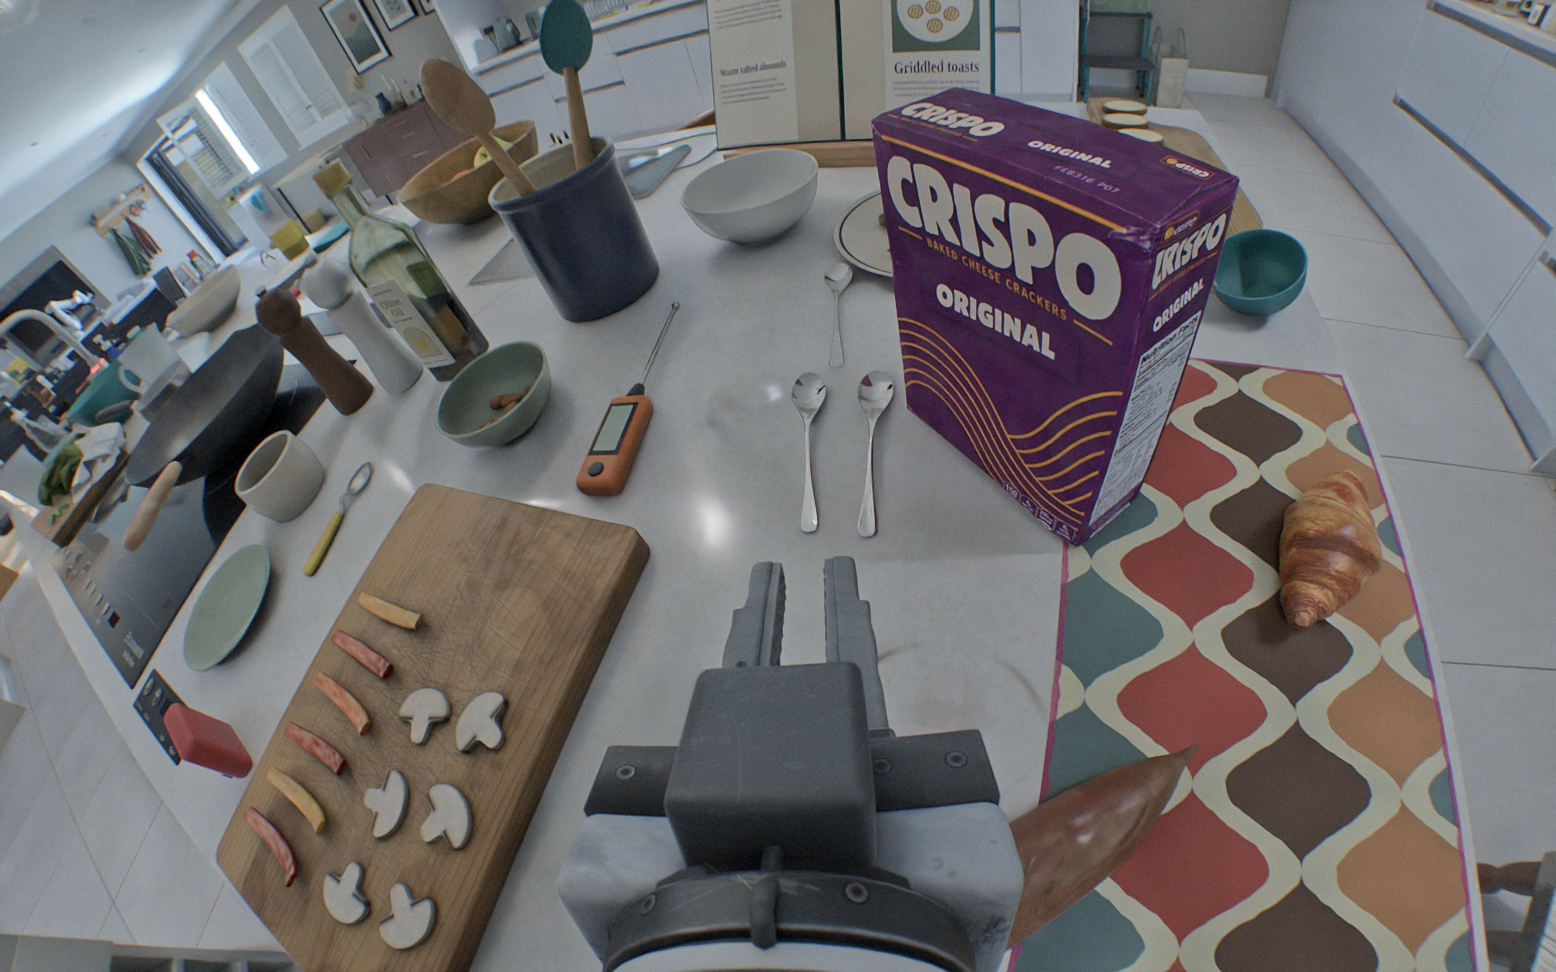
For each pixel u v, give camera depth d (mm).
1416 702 212
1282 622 264
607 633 354
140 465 604
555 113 3509
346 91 4181
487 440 458
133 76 3154
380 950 236
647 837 94
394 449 549
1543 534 900
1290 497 304
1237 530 303
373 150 4209
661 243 665
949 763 105
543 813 297
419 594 390
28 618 2380
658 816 101
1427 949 148
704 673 108
